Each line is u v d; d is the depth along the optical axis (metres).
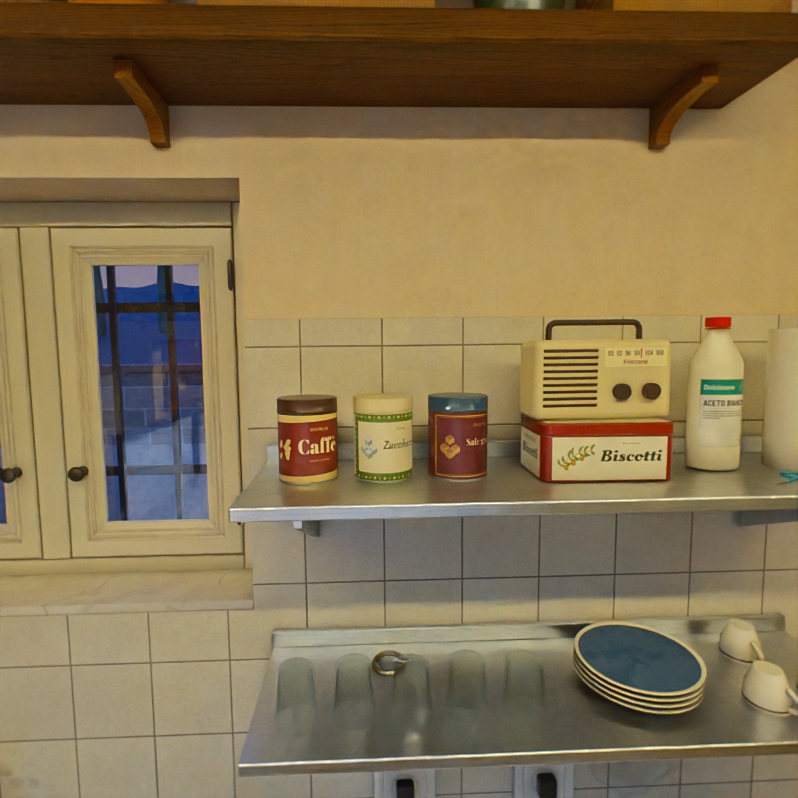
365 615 0.960
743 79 0.800
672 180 0.911
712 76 0.760
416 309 0.914
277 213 0.890
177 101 0.851
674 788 1.017
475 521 0.952
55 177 0.871
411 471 0.787
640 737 0.720
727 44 0.702
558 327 0.925
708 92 0.841
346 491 0.719
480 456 0.770
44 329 1.029
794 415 0.790
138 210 1.015
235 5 0.673
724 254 0.926
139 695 0.958
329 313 0.909
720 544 0.974
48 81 0.783
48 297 1.023
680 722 0.748
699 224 0.920
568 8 0.878
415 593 0.960
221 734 0.971
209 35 0.673
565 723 0.748
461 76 0.782
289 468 0.758
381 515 0.657
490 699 0.801
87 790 0.971
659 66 0.760
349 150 0.885
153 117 0.824
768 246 0.928
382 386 0.923
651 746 0.704
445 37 0.684
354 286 0.907
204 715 0.966
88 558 1.076
